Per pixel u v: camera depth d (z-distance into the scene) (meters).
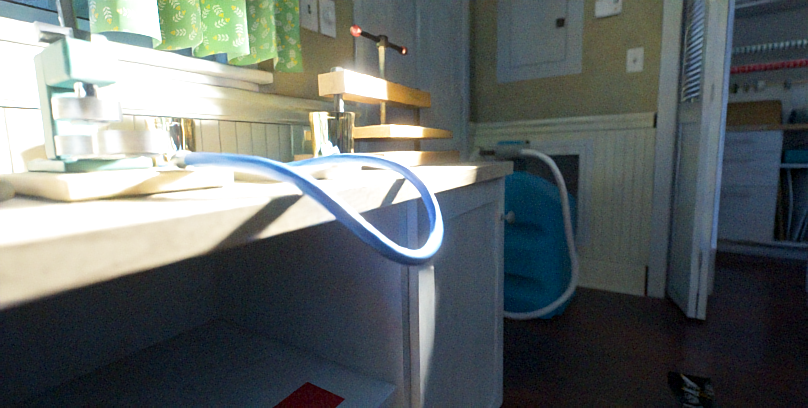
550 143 2.051
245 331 0.753
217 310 0.822
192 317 0.774
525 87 2.105
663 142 1.774
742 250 2.550
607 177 1.933
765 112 2.643
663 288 1.840
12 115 0.558
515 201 1.651
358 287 0.588
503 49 2.144
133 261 0.206
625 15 1.813
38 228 0.183
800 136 2.679
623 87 1.850
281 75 0.991
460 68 2.067
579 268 2.043
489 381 0.915
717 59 1.466
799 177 2.538
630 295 1.893
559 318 1.660
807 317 1.609
